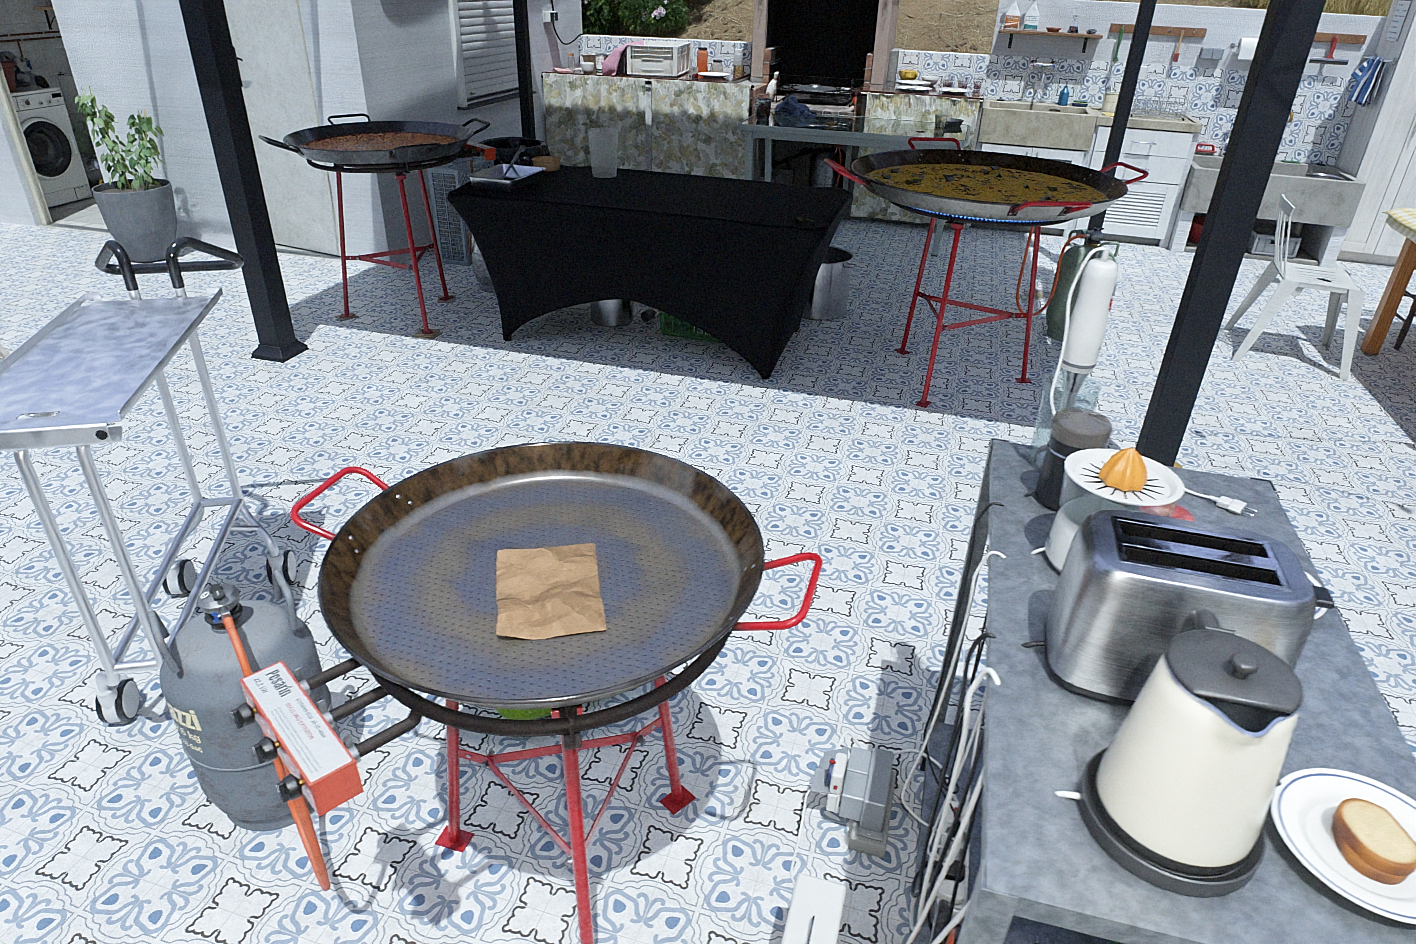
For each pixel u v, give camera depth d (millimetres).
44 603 2537
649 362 4224
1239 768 773
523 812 1957
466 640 1272
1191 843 818
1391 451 3609
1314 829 895
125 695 2117
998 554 1329
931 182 3741
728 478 3277
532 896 1778
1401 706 2303
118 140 5301
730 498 1535
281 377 3973
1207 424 3788
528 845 1882
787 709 2254
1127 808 855
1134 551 1028
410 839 1886
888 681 2353
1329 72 6020
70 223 6241
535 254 4074
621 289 4035
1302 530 3057
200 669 1669
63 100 6538
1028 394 4012
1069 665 1059
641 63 6700
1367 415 3915
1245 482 1546
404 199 4175
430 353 4258
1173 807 815
